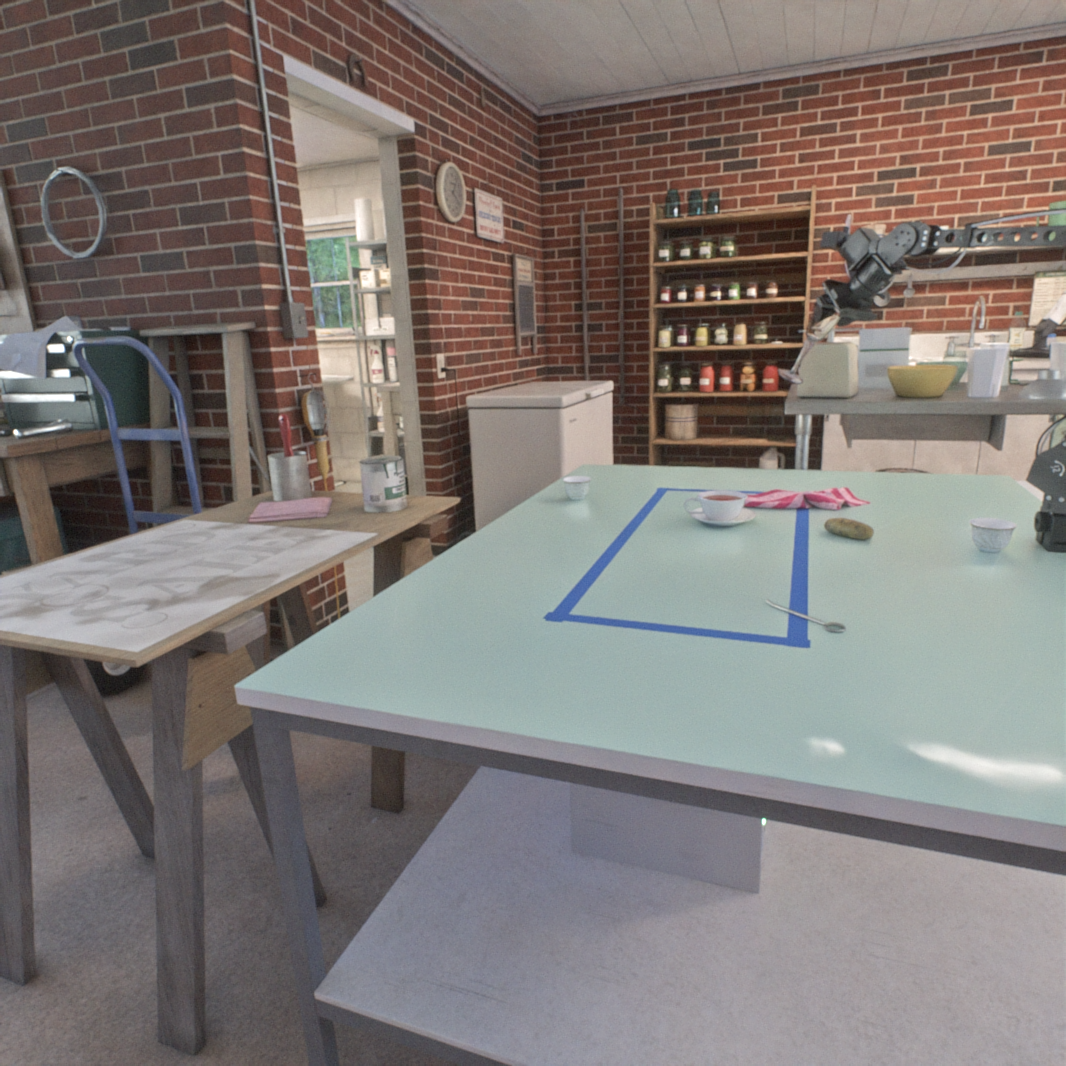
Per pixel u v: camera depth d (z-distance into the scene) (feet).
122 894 5.072
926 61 12.591
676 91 14.035
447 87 11.466
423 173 10.934
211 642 3.624
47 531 7.582
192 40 7.383
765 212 13.146
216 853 5.442
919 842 2.172
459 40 11.498
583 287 15.585
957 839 2.129
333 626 3.568
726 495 5.240
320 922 4.757
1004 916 3.672
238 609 3.786
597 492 6.264
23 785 4.297
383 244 16.158
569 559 4.462
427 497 6.210
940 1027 3.113
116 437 7.644
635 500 5.918
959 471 12.374
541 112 15.024
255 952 4.543
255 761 4.337
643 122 14.447
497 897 3.931
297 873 3.239
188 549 4.917
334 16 8.760
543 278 16.002
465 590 3.995
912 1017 3.162
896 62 12.744
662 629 3.371
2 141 8.631
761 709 2.641
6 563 8.556
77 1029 4.077
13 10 8.067
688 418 14.840
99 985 4.353
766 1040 3.088
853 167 13.393
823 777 2.233
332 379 17.421
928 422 7.672
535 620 3.540
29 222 8.822
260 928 4.728
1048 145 12.311
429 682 2.950
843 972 3.394
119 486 9.491
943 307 13.488
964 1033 3.083
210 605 3.842
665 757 2.371
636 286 15.343
